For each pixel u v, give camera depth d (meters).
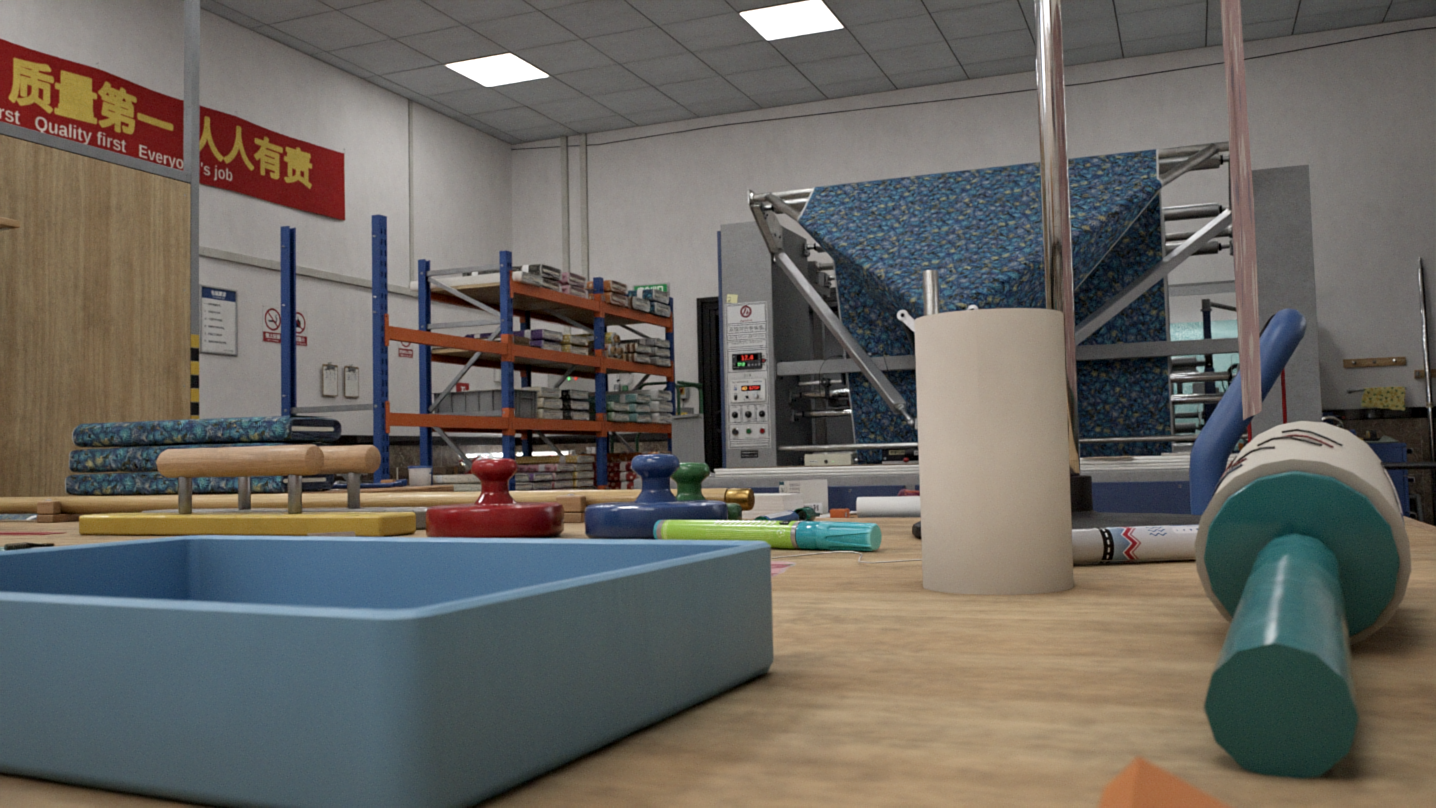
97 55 6.907
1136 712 0.218
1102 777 0.176
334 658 0.159
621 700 0.204
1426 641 0.286
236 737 0.166
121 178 4.029
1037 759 0.187
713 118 10.411
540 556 0.296
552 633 0.185
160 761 0.173
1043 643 0.299
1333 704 0.169
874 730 0.210
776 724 0.216
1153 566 0.484
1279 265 4.917
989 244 4.572
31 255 3.698
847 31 8.417
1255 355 0.586
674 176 10.534
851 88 9.734
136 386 4.053
